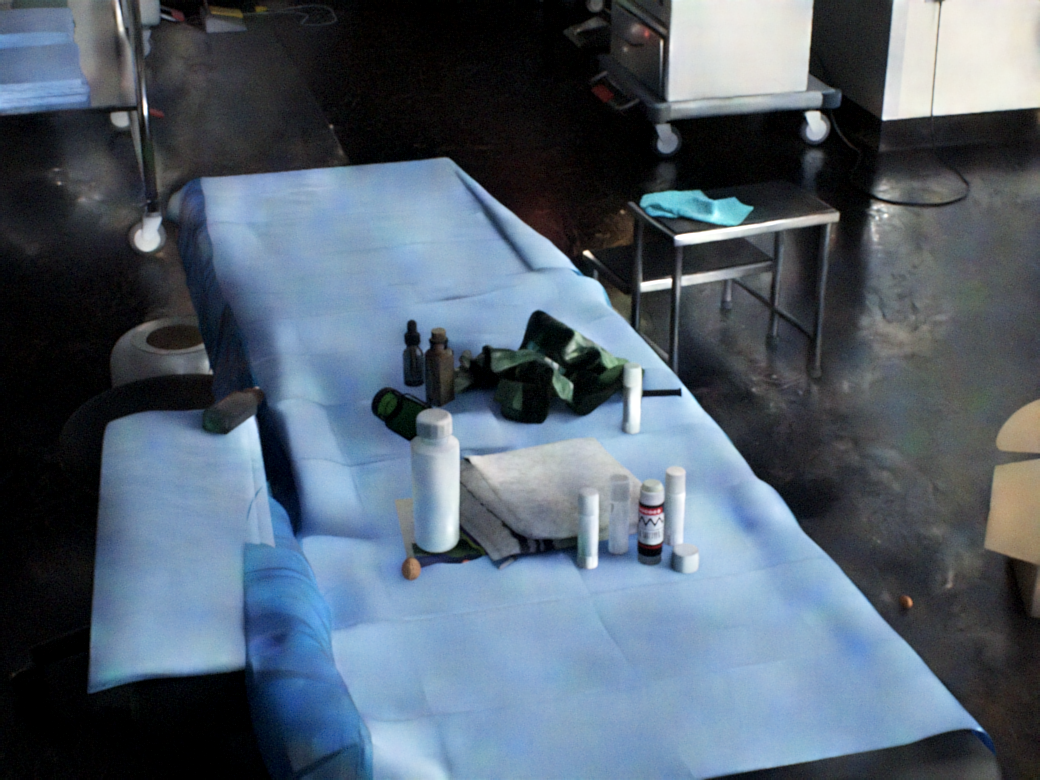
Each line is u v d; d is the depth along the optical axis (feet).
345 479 6.361
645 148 17.705
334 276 8.538
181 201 10.499
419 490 5.797
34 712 9.166
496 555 5.808
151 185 14.659
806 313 13.915
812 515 11.025
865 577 10.365
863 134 17.879
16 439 11.955
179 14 20.702
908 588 10.256
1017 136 17.925
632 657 5.302
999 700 9.264
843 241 15.350
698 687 5.129
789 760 4.770
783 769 4.738
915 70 17.308
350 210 9.758
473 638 5.430
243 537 5.579
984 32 17.328
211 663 4.960
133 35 14.095
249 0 23.392
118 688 9.358
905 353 13.229
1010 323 13.739
